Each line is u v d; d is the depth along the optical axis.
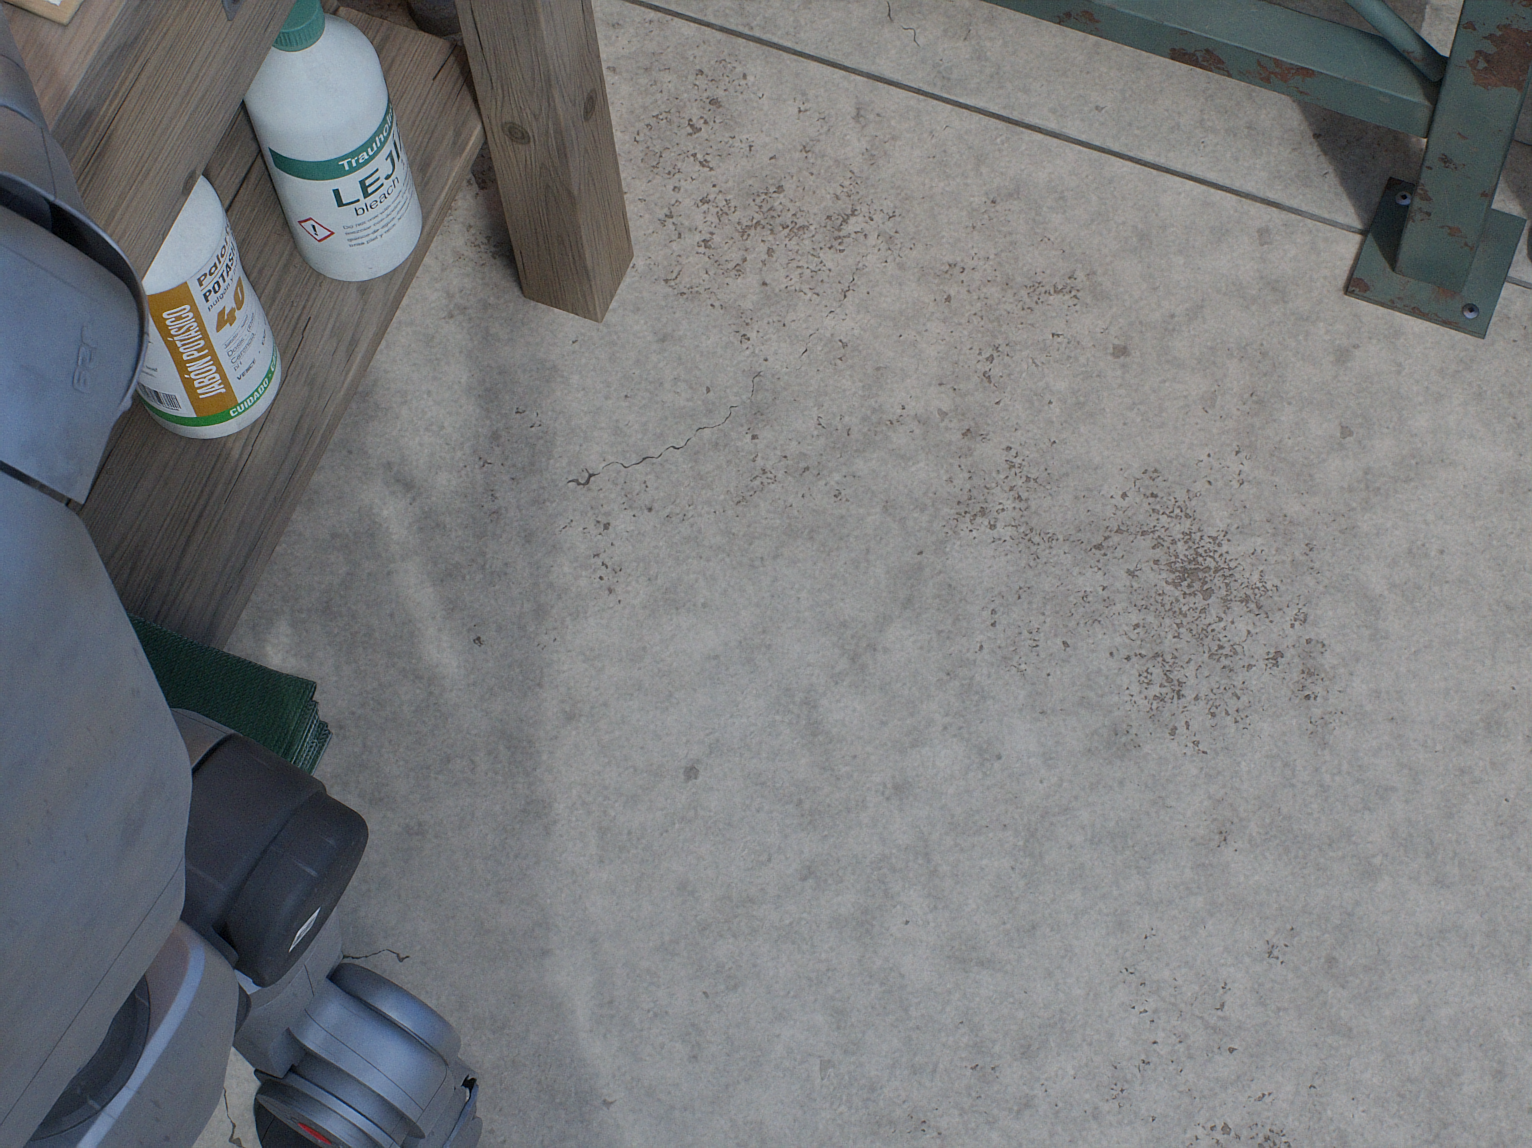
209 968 1.252
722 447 2.185
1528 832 2.045
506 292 2.244
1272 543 2.137
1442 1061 1.985
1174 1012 2.006
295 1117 1.625
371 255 1.970
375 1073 1.602
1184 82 2.292
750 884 2.053
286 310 1.992
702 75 2.312
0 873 0.984
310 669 2.130
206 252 1.792
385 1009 1.621
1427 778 2.063
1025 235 2.245
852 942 2.034
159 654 1.836
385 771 2.097
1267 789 2.065
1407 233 2.161
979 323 2.217
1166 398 2.186
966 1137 1.978
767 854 2.061
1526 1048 1.986
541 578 2.150
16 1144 1.128
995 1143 1.976
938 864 2.053
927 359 2.207
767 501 2.167
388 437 2.200
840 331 2.219
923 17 2.324
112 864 1.073
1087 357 2.202
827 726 2.097
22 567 0.935
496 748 2.100
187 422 1.931
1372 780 2.064
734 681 2.113
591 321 2.231
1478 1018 1.996
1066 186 2.260
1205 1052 1.994
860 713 2.099
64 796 1.002
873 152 2.279
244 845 1.320
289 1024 1.537
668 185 2.274
